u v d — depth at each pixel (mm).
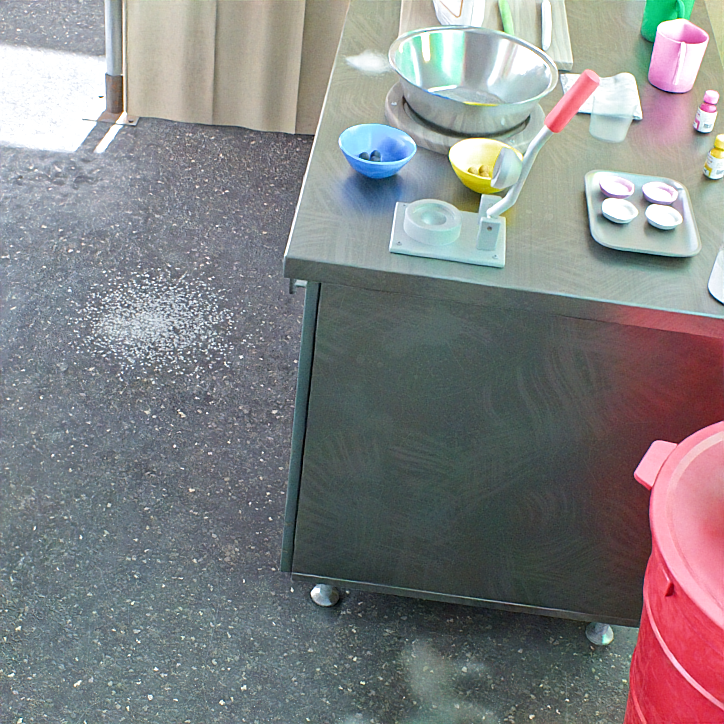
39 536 2380
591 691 2235
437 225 1815
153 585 2321
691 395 1893
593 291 1779
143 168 3387
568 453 1988
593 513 2062
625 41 2415
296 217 1846
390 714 2159
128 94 3496
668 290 1799
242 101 3496
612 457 1984
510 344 1867
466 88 2190
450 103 1978
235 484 2537
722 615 1514
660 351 1849
